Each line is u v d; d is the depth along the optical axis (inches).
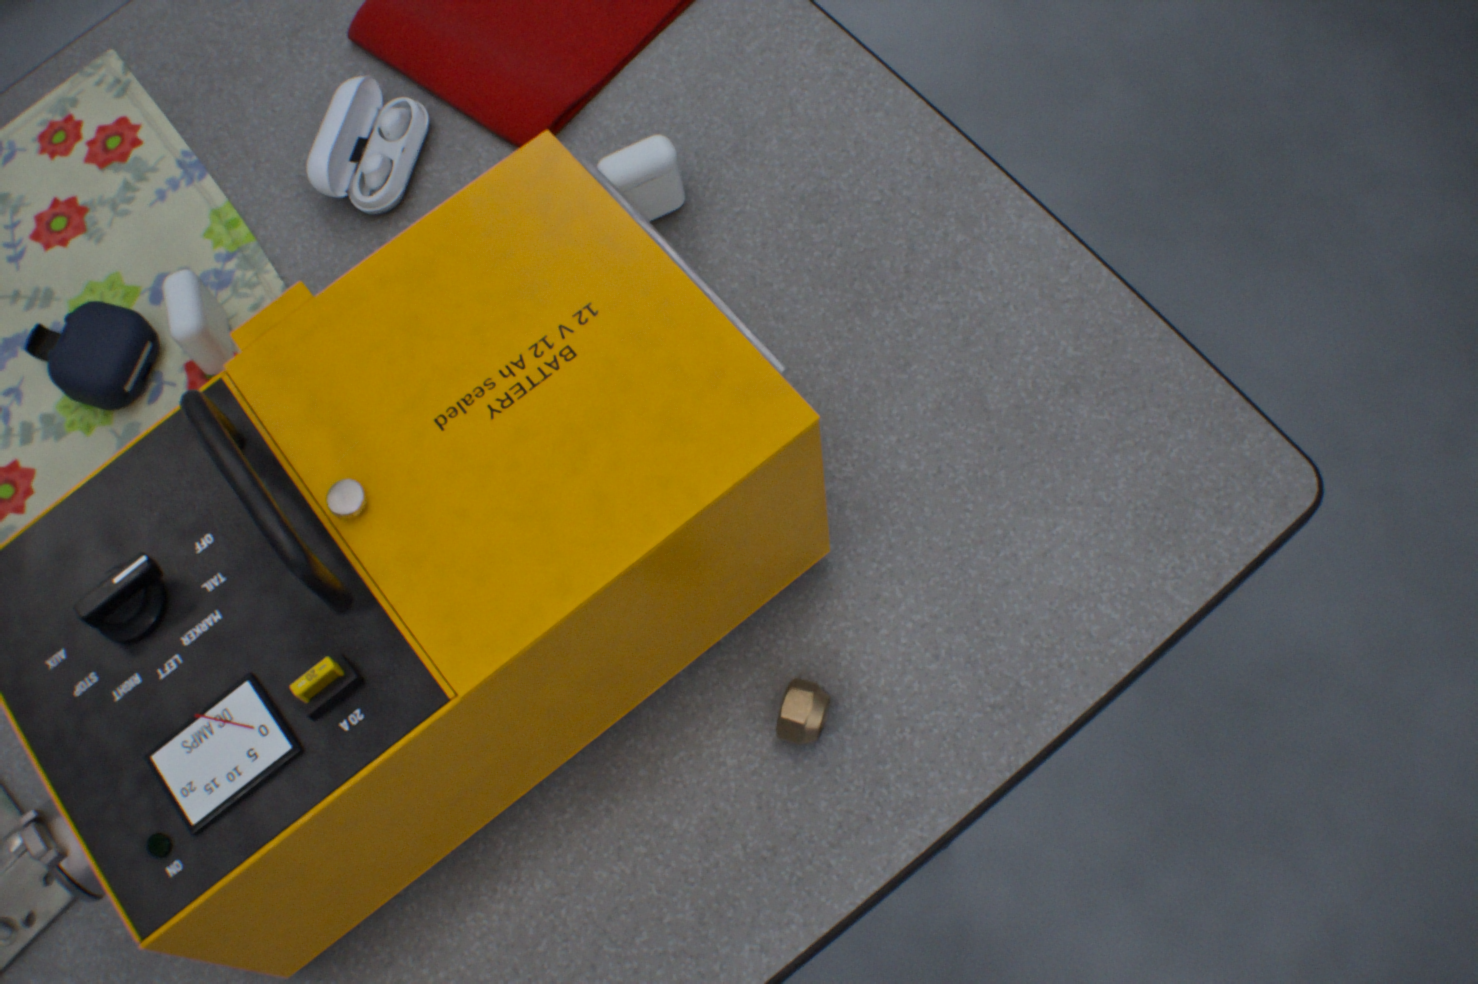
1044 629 28.13
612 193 24.95
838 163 32.56
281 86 34.86
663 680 27.78
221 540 23.20
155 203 33.81
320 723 21.89
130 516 23.50
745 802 27.33
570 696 24.99
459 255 24.77
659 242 24.49
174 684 22.31
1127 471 29.22
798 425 23.04
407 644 22.27
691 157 32.94
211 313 30.88
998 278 31.13
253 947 23.84
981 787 27.07
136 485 23.72
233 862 21.14
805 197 32.29
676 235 32.17
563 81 33.67
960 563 28.78
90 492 23.74
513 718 23.94
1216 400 29.65
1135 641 27.88
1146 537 28.66
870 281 31.34
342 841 22.93
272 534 20.78
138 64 35.66
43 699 22.38
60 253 33.53
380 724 21.81
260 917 23.01
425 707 21.86
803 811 27.17
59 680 22.48
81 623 22.84
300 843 21.81
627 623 24.18
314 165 31.96
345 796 21.63
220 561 23.05
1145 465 29.24
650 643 25.69
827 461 29.84
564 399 23.54
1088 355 30.27
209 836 21.32
